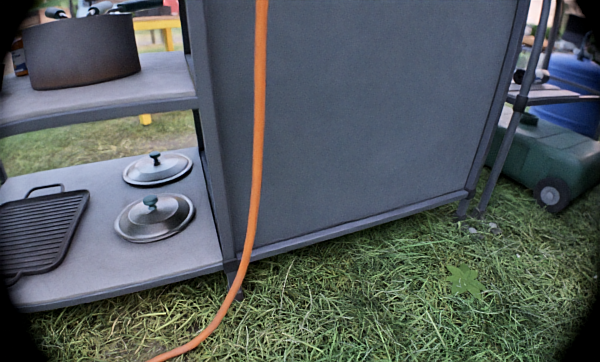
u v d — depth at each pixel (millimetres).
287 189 487
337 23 383
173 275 457
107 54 376
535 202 867
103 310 495
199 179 714
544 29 526
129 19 406
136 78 405
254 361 442
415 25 433
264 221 501
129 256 477
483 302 543
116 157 1072
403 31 429
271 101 400
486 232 737
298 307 526
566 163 762
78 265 448
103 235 518
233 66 357
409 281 596
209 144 374
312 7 360
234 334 483
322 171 498
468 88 549
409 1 408
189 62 594
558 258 633
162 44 5539
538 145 841
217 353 450
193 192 662
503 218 792
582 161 733
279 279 595
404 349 463
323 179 508
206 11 315
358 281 595
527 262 635
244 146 416
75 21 328
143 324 485
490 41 515
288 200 499
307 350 462
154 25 1216
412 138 551
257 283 584
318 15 368
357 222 594
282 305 539
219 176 402
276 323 489
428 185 648
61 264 445
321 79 414
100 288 412
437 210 815
